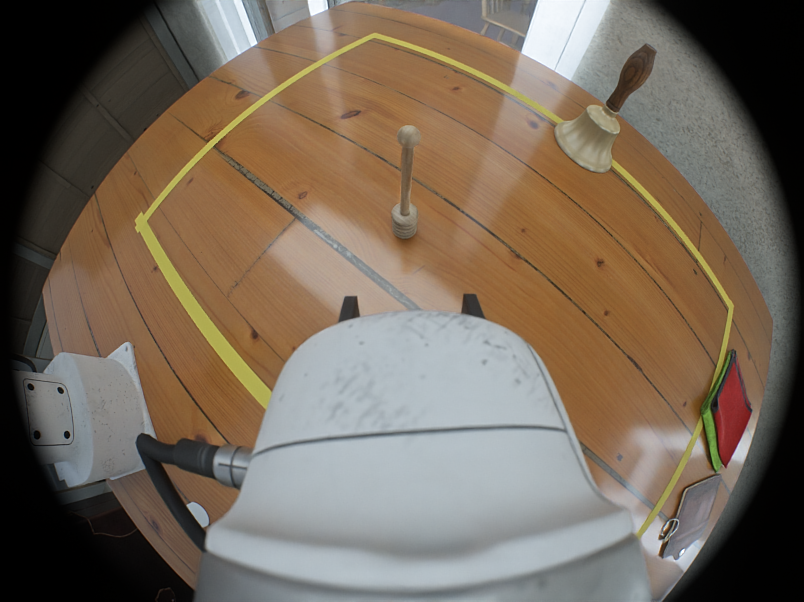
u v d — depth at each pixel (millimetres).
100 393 141
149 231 234
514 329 215
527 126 265
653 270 230
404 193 178
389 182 243
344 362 52
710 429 179
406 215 206
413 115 264
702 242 242
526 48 391
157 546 157
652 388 203
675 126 254
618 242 235
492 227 234
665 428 194
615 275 227
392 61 291
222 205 239
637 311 220
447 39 311
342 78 281
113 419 146
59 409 99
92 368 147
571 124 243
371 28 320
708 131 206
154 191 247
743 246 265
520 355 57
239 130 263
